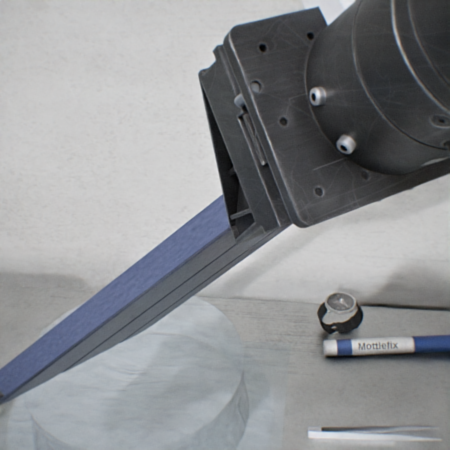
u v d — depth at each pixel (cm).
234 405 69.5
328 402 69.3
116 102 73.7
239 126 26.1
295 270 83.4
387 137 22.6
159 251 36.7
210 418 68.3
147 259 37.1
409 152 23.0
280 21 25.0
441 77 19.2
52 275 89.0
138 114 74.2
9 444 66.8
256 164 25.9
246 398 70.2
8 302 83.4
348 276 82.9
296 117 24.5
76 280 88.9
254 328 78.1
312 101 24.0
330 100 23.6
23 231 85.5
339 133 24.0
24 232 85.5
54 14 69.1
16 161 79.7
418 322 77.9
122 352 76.0
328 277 83.4
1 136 78.0
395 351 73.4
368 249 80.3
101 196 80.9
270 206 26.0
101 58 71.1
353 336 76.5
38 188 81.5
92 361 75.1
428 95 20.0
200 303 81.9
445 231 77.5
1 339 78.4
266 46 24.6
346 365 73.2
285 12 66.0
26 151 78.7
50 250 86.6
